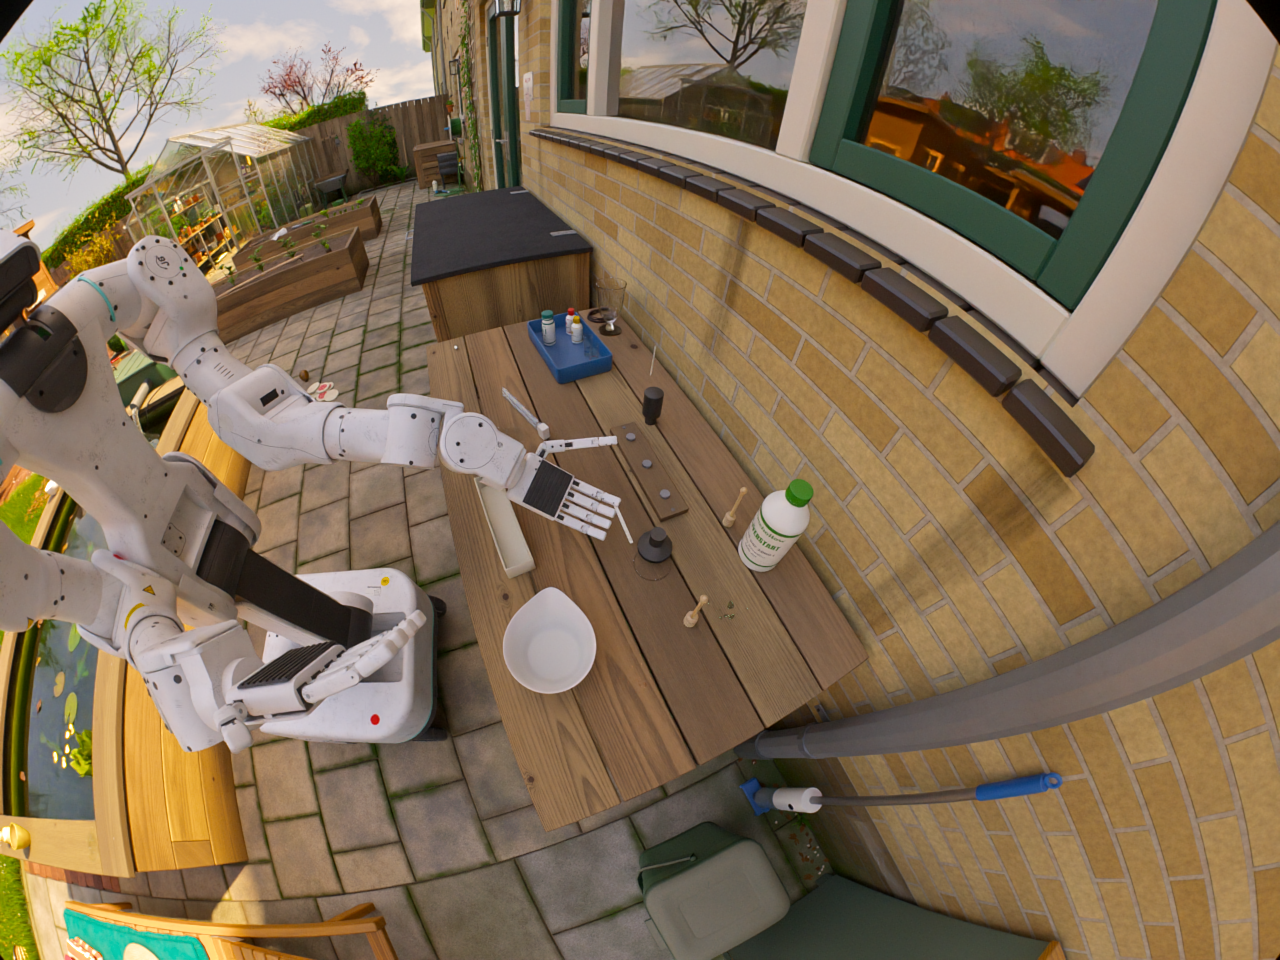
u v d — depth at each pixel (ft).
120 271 0.630
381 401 6.561
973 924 1.166
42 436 0.403
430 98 16.686
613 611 2.043
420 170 17.137
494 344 3.364
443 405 1.592
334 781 3.072
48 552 0.491
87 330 0.536
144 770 1.522
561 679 1.761
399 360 7.364
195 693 0.569
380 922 1.841
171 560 1.107
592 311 3.734
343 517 5.069
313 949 1.773
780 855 3.115
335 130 15.201
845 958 1.559
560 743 1.631
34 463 0.401
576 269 4.027
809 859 3.062
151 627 0.761
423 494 5.438
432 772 3.374
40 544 1.966
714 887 2.108
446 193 16.644
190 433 3.780
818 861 3.048
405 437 1.497
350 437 1.452
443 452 1.545
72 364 0.490
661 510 2.385
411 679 2.915
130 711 1.676
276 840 2.449
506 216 4.519
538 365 3.203
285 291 8.040
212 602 1.322
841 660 1.946
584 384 3.088
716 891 2.088
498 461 1.674
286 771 2.977
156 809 1.417
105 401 0.695
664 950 2.472
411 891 2.544
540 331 3.469
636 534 2.328
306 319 8.497
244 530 1.682
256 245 10.189
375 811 2.990
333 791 3.002
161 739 1.930
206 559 1.384
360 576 3.360
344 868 2.510
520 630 1.805
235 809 2.444
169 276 0.851
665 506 2.405
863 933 1.739
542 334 3.470
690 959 1.730
